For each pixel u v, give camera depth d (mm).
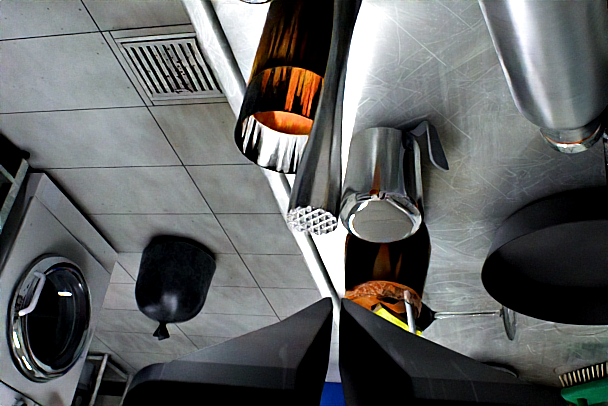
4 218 2304
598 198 667
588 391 1093
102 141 2307
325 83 415
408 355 135
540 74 449
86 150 2366
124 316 3642
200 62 1911
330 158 379
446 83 588
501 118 615
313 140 387
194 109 2093
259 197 2459
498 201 723
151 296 2693
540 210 693
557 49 423
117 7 1784
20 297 2317
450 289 907
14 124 2297
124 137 2269
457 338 1089
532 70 447
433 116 626
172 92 2037
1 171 2292
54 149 2390
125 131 2240
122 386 4705
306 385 139
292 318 162
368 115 638
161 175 2431
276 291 3103
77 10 1813
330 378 4000
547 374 1162
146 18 1803
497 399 116
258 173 2333
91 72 2016
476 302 928
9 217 2415
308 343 139
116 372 4367
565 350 1069
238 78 612
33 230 2433
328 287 937
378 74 591
